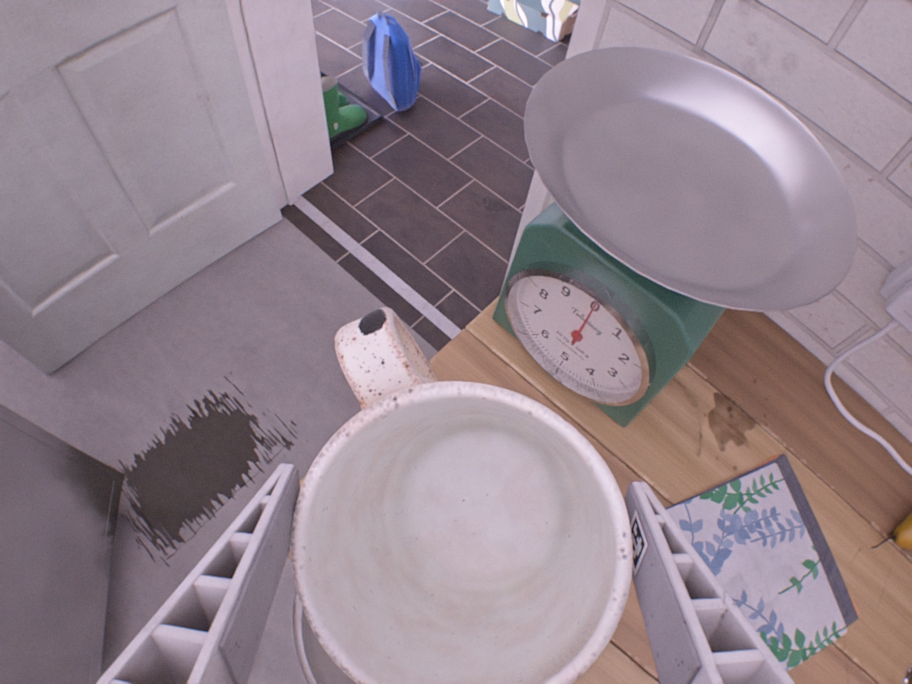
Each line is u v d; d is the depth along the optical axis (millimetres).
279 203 1739
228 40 1118
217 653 88
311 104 1540
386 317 151
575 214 324
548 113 382
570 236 416
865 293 521
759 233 386
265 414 1436
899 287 451
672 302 394
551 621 156
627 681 445
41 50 822
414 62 1861
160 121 1152
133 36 952
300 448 1403
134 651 84
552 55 2292
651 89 430
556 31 2304
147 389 1437
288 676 1145
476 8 2437
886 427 584
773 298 317
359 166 1874
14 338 1230
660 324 406
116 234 1281
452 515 210
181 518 1288
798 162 395
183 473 1342
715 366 603
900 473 557
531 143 350
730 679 92
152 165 1224
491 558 205
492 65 2214
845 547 512
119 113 1056
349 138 1922
